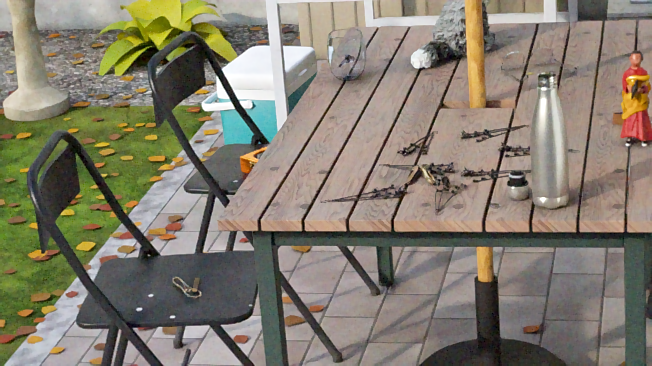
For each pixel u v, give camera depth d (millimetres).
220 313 3308
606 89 3619
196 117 6098
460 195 3064
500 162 3260
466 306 4308
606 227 2893
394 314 4296
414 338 4149
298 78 5476
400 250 4709
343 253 4398
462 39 3928
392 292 4432
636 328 3018
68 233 5057
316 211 3045
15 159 5795
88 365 4152
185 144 3963
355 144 3397
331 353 4049
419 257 4648
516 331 4141
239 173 4110
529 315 4224
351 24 6625
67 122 6169
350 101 3687
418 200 3057
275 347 3190
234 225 3043
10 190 5483
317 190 3156
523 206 2985
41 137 6016
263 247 3114
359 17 6607
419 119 3522
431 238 3047
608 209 2937
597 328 4120
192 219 5081
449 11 3962
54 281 4700
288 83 5390
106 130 6034
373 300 4392
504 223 2930
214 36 6876
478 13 3503
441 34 3934
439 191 3066
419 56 3868
